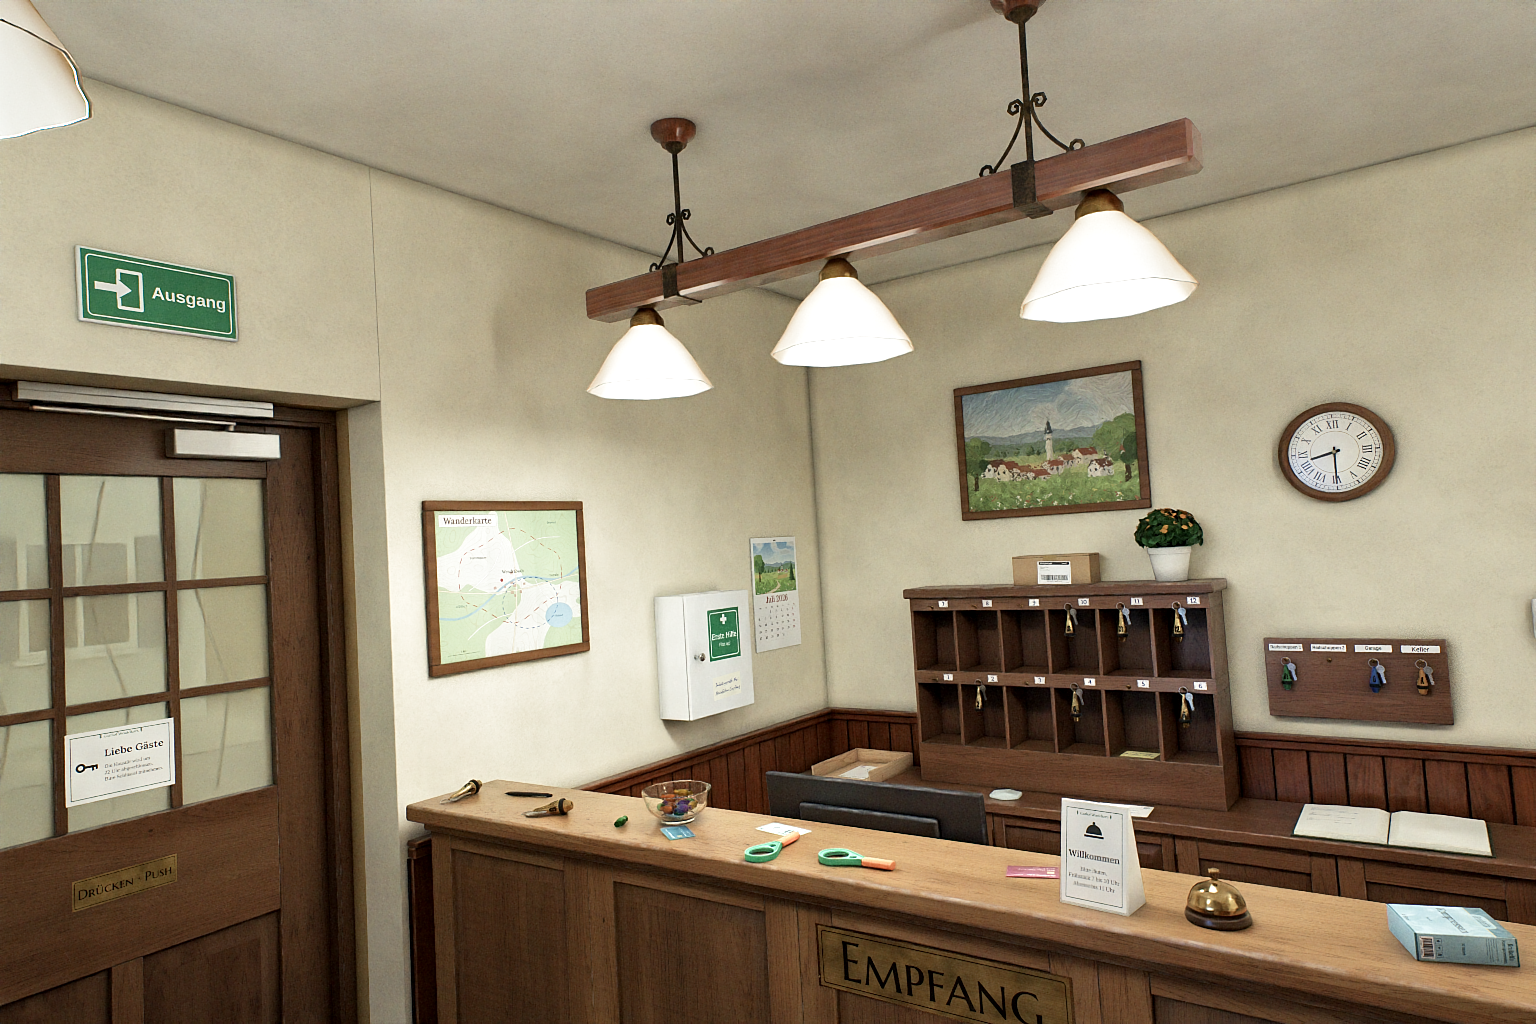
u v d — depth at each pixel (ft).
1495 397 9.170
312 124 7.449
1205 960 4.432
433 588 8.384
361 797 8.337
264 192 7.519
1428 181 9.467
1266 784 10.210
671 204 9.539
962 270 12.215
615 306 7.999
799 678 12.851
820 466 13.431
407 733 8.155
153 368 6.797
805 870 5.712
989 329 12.009
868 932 5.696
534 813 7.268
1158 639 10.275
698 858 6.136
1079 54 7.057
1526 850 8.304
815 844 6.191
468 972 7.810
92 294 6.501
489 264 9.200
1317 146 9.127
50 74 2.801
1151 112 8.123
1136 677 10.260
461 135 7.764
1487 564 9.204
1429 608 9.456
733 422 12.090
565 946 7.201
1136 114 8.142
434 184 8.720
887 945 5.619
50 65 2.778
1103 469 11.175
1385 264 9.659
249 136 7.461
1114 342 11.142
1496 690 9.171
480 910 7.728
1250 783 10.296
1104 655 10.541
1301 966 4.217
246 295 7.346
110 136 6.702
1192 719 10.502
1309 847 8.808
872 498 12.959
